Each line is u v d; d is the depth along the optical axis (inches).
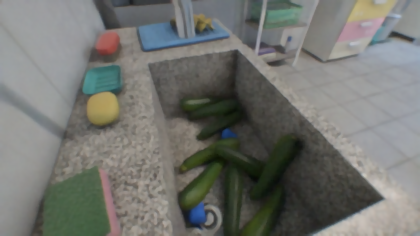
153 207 9.12
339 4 68.99
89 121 13.41
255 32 77.41
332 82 71.10
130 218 8.75
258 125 22.15
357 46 80.80
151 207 9.12
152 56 20.88
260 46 74.87
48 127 11.11
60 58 14.45
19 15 11.10
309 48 87.73
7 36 9.78
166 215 8.85
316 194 14.83
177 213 12.25
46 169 10.11
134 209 9.05
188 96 25.25
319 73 75.87
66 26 16.87
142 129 12.85
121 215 8.85
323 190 13.91
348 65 80.77
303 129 14.38
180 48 22.43
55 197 8.34
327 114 58.05
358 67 79.52
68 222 7.61
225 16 35.02
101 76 17.53
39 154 9.89
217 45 23.09
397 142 50.08
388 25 91.49
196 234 15.61
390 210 9.04
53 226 7.50
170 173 14.39
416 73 76.06
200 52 21.65
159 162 10.96
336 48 76.84
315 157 13.85
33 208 8.69
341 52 79.90
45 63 12.41
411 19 96.20
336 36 73.25
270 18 60.40
